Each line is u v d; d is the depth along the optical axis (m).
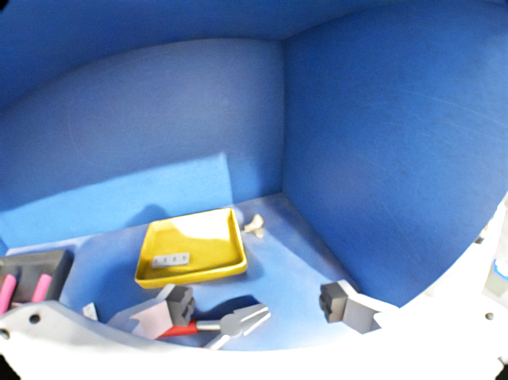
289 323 0.129
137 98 0.164
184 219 0.236
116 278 0.162
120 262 0.183
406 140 0.087
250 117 0.224
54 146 0.142
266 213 0.265
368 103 0.107
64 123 0.138
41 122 0.120
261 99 0.216
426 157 0.076
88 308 0.117
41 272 0.133
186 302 0.074
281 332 0.122
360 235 0.144
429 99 0.065
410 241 0.093
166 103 0.180
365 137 0.119
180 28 0.112
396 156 0.097
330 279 0.164
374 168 0.117
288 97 0.214
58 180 0.162
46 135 0.131
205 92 0.189
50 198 0.165
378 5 0.065
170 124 0.194
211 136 0.220
